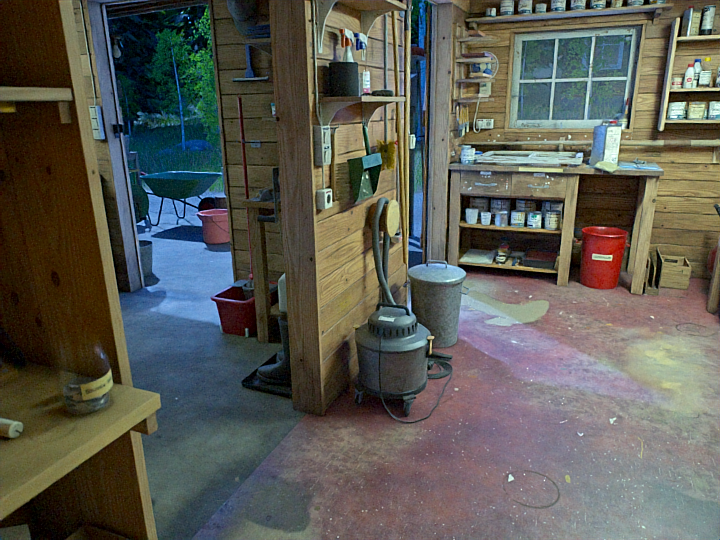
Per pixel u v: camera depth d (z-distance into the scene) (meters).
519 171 3.866
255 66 3.112
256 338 3.195
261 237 2.942
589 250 3.897
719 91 3.758
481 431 2.257
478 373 2.740
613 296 3.782
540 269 4.084
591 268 3.918
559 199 3.863
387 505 1.850
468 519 1.782
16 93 0.670
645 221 3.666
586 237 3.901
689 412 2.369
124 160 3.832
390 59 2.736
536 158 3.819
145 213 4.356
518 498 1.873
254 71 3.124
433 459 2.085
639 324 3.304
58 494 1.042
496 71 4.176
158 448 2.180
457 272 2.975
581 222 4.352
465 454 2.111
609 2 3.861
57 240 0.839
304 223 2.142
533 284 4.056
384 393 2.372
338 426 2.308
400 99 2.372
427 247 4.289
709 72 3.598
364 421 2.342
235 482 1.975
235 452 2.146
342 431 2.273
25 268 0.888
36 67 0.755
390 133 2.848
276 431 2.280
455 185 4.107
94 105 3.635
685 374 2.696
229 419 2.373
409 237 5.528
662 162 4.020
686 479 1.953
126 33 20.924
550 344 3.053
